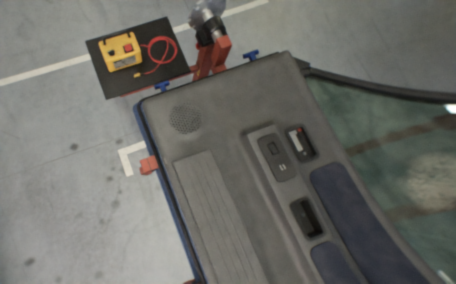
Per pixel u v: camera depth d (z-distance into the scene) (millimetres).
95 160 1785
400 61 2028
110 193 1734
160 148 845
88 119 1856
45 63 1952
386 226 798
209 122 867
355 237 789
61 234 1665
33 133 1820
